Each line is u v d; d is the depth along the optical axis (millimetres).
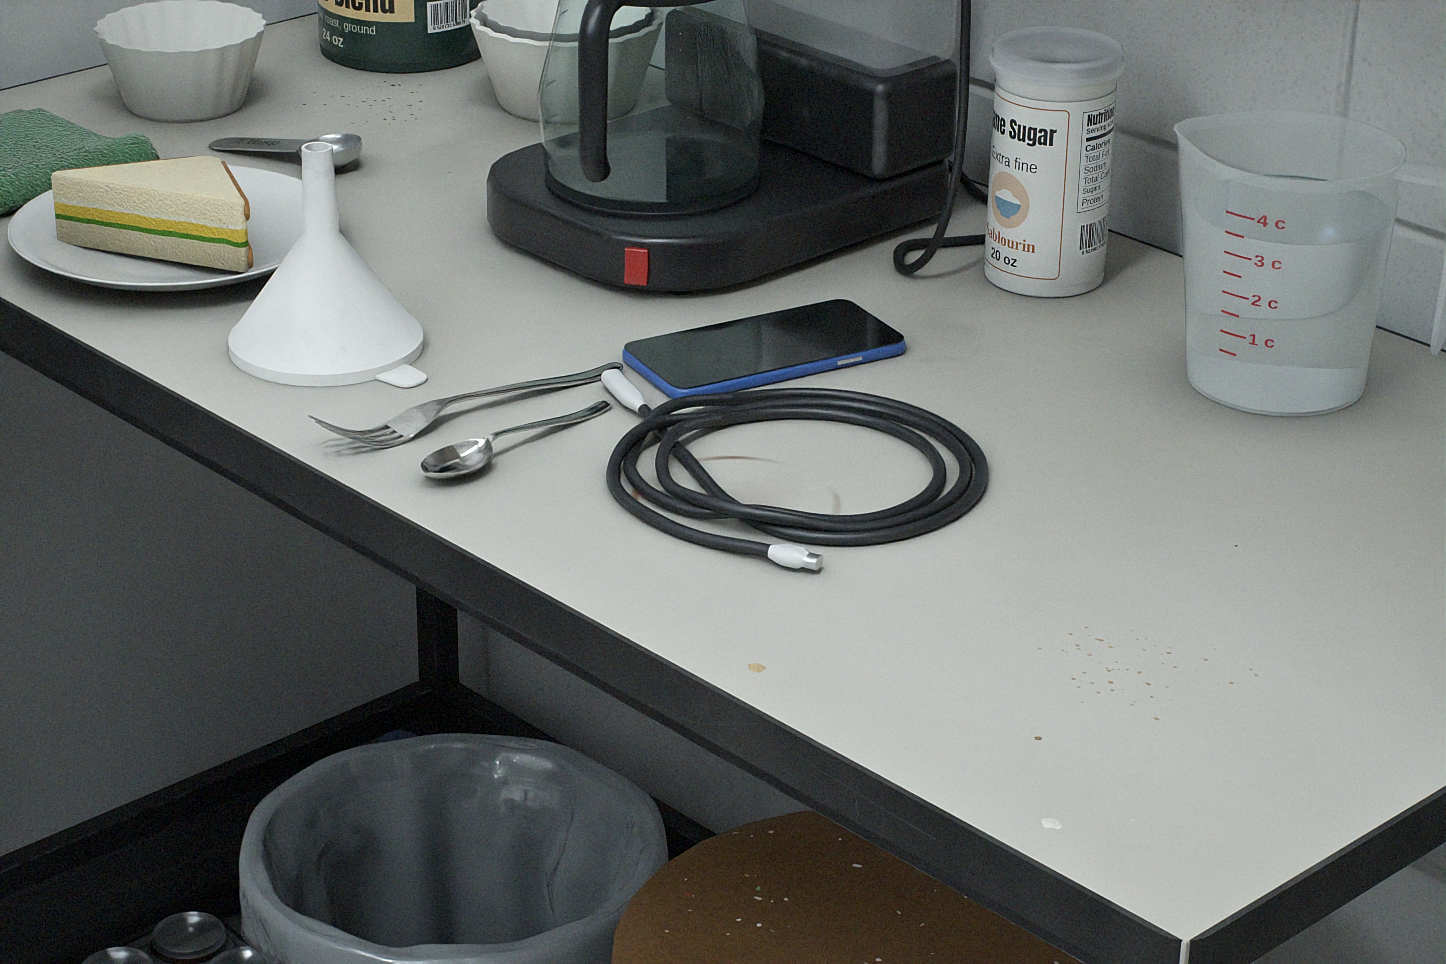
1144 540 1559
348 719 2518
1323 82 1820
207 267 1852
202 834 2551
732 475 1620
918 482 1616
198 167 1871
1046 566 1532
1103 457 1646
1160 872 1287
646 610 1486
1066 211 1818
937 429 1659
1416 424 1689
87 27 2219
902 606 1493
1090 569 1530
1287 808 1333
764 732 1400
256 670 2536
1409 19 1762
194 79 2076
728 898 1782
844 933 1754
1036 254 1830
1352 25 1792
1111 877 1283
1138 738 1384
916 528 1556
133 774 2482
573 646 1490
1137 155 1943
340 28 2198
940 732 1387
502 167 1915
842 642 1460
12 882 2322
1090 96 1791
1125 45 1924
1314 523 1579
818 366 1735
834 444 1656
